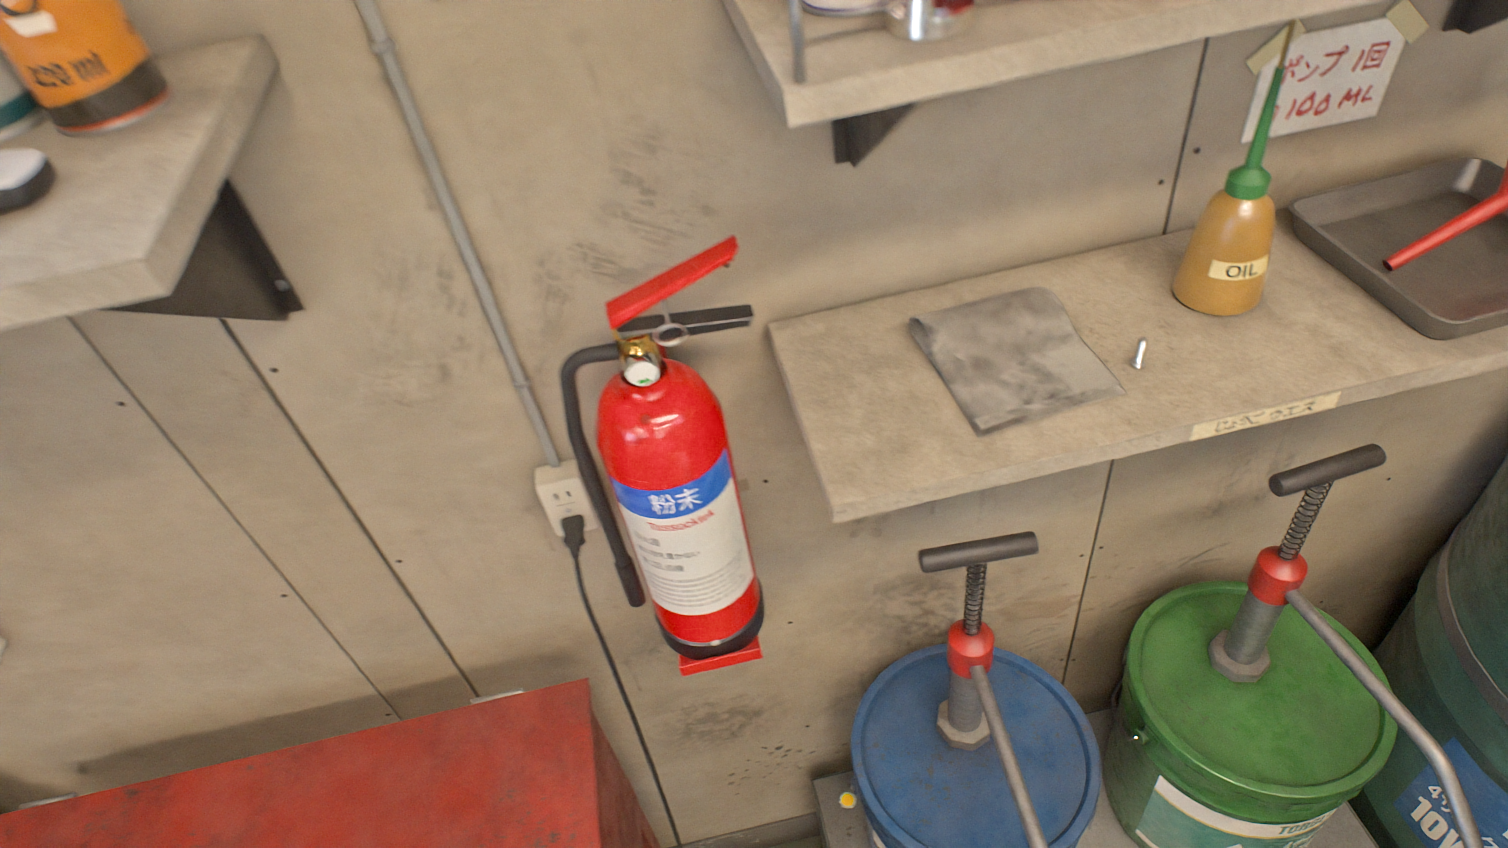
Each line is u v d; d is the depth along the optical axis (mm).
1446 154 887
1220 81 787
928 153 783
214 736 1173
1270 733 1131
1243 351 756
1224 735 1137
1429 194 868
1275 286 808
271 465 883
